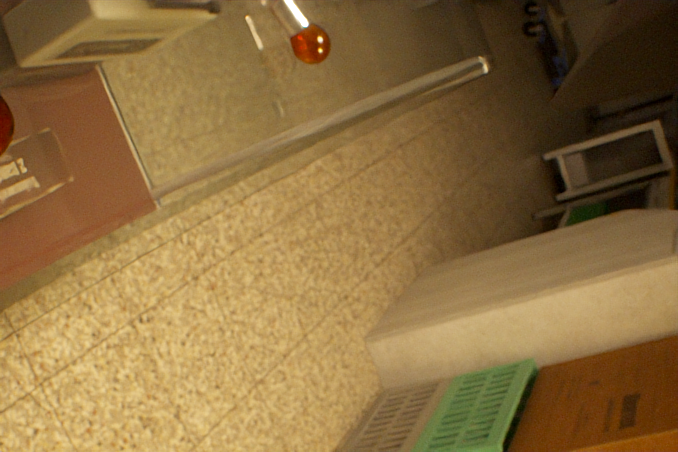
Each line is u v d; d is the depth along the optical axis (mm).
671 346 2182
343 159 2742
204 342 1886
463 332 2468
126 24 609
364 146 2916
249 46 2350
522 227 4550
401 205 3092
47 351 1461
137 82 1852
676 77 68
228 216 2078
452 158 3753
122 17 588
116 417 1585
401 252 2992
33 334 1439
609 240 2549
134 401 1640
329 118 975
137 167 1086
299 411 2174
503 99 4892
